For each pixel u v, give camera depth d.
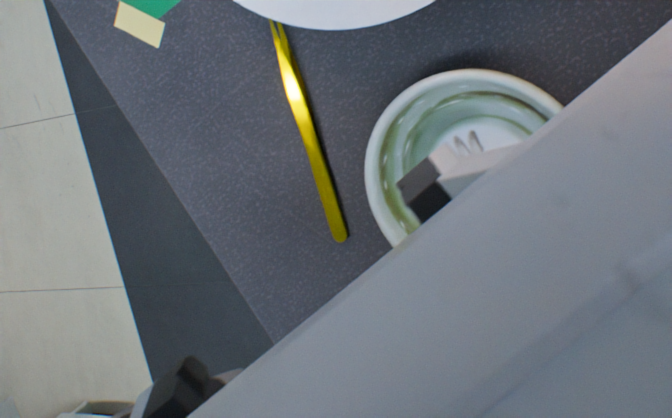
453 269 0.077
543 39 0.263
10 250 1.919
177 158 0.345
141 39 0.338
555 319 0.058
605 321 0.057
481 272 0.072
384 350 0.073
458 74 0.255
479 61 0.275
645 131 0.072
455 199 0.093
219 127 0.331
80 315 1.864
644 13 0.247
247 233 0.338
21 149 1.812
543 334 0.058
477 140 0.274
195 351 1.727
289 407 0.077
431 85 0.261
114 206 1.725
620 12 0.250
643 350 0.052
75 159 1.742
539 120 0.258
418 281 0.080
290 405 0.077
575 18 0.257
